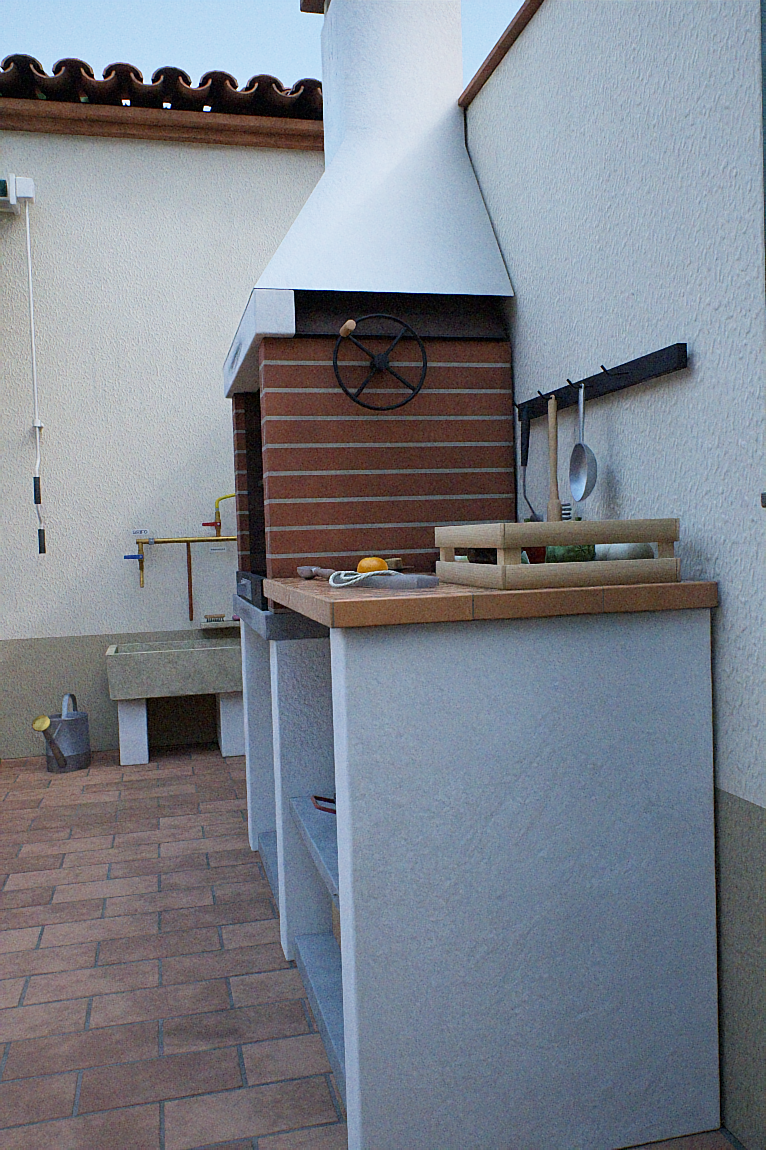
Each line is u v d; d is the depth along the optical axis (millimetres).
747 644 1401
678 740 1463
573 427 1947
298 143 4508
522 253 2171
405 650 1354
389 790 1354
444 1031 1385
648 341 1641
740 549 1408
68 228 4329
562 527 1428
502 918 1402
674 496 1580
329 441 2138
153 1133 1542
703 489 1496
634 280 1680
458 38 2482
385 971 1361
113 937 2317
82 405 4366
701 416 1493
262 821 2921
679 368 1508
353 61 2418
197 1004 1968
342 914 1418
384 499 2172
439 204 2336
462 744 1379
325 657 2150
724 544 1447
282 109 4577
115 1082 1691
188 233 4457
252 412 2877
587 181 1841
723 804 1478
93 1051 1798
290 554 2124
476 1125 1401
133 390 4418
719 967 1507
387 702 1350
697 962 1482
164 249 4433
